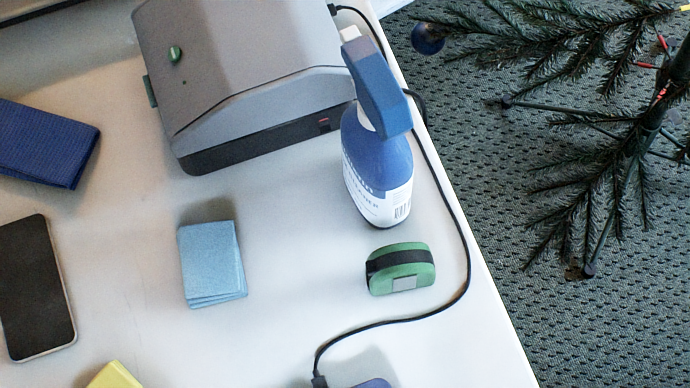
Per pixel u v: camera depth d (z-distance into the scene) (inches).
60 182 40.98
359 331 38.64
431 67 77.30
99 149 42.44
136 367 38.22
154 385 37.90
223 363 38.26
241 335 38.76
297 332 38.78
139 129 42.84
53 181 41.14
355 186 38.80
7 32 45.17
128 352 38.49
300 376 38.01
